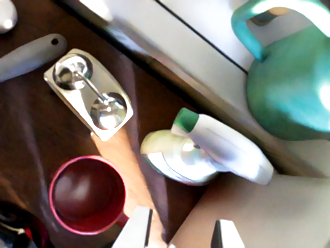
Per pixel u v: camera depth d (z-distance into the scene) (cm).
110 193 55.0
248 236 41.2
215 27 43.2
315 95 33.2
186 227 55.0
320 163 45.6
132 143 56.5
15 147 52.5
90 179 54.4
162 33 41.7
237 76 43.6
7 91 52.7
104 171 55.0
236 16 36.1
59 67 42.8
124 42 57.7
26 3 53.9
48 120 53.8
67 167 53.7
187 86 58.2
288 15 45.6
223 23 43.5
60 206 53.2
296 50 35.6
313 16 30.6
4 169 52.0
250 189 47.4
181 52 42.1
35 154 53.1
